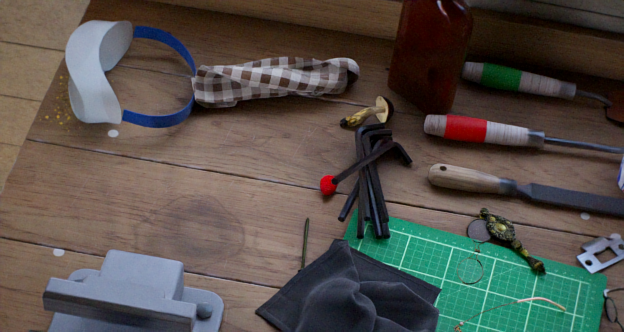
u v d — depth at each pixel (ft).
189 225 4.285
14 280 4.039
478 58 5.065
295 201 4.410
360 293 4.033
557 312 4.146
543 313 4.138
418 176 4.553
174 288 3.797
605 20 4.898
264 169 4.505
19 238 4.170
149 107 4.677
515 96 4.920
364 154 4.518
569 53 4.981
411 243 4.306
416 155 4.629
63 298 3.520
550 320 4.119
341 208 4.407
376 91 4.861
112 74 4.789
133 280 3.795
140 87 4.751
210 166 4.490
